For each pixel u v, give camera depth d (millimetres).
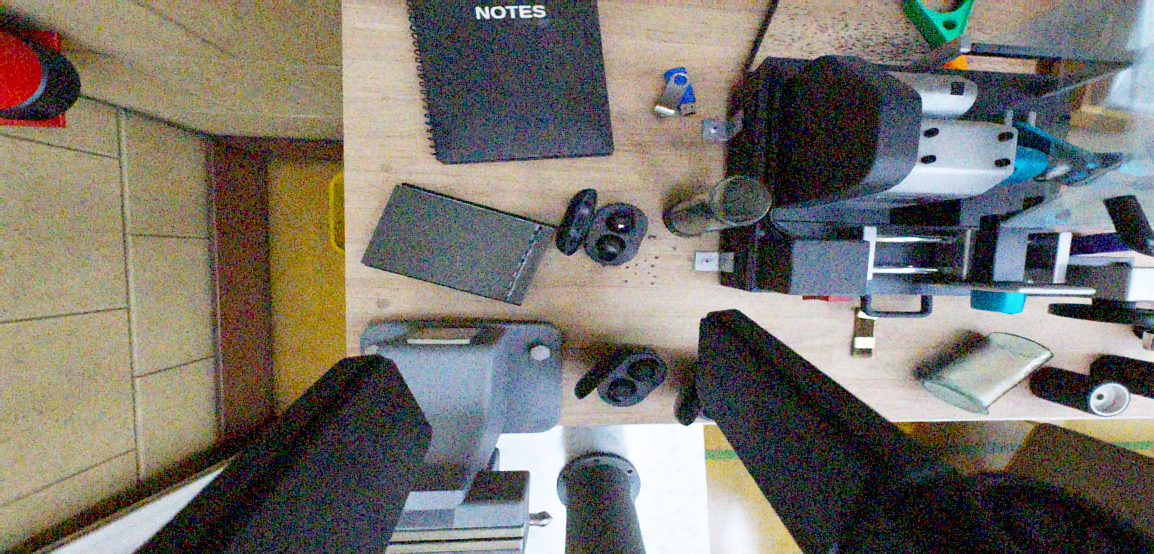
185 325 867
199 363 902
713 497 1244
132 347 768
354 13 264
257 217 1031
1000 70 305
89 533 640
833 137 188
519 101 266
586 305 293
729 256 278
